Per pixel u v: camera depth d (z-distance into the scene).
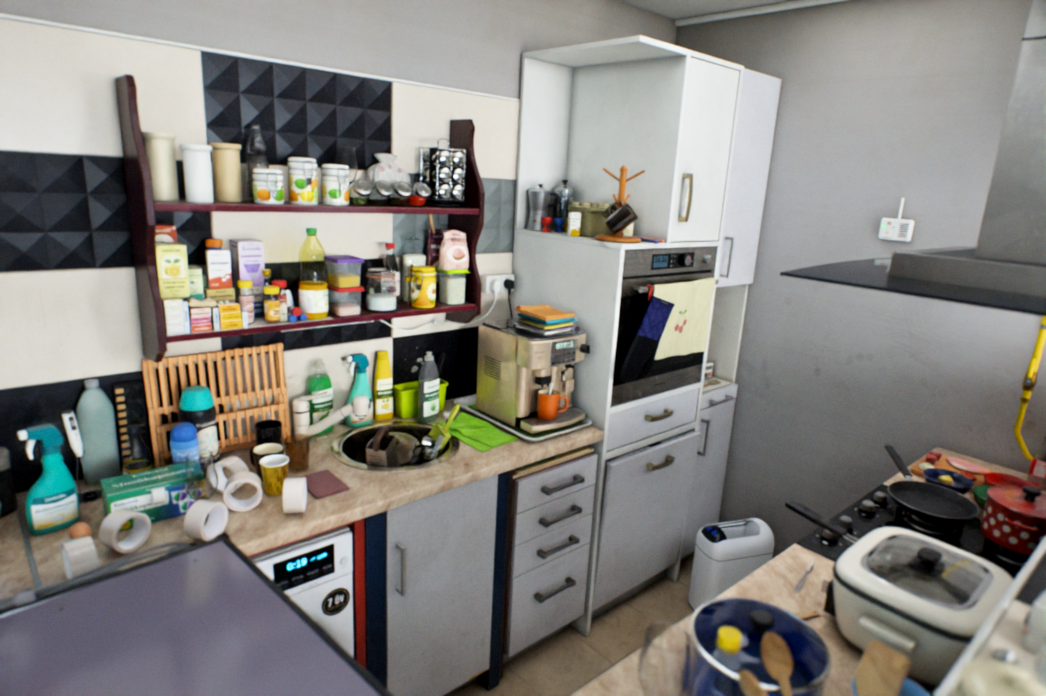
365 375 2.326
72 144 1.658
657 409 2.667
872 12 2.468
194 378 1.971
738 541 2.774
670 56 2.327
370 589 1.901
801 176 2.751
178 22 1.759
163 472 1.698
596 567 2.622
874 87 2.497
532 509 2.302
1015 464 2.315
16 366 1.684
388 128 2.230
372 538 1.864
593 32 2.759
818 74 2.645
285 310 1.956
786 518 3.010
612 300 2.341
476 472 2.052
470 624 2.221
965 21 2.255
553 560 2.450
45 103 1.604
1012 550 1.670
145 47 1.715
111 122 1.702
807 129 2.707
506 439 2.294
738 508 3.196
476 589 2.202
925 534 1.817
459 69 2.368
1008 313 2.272
